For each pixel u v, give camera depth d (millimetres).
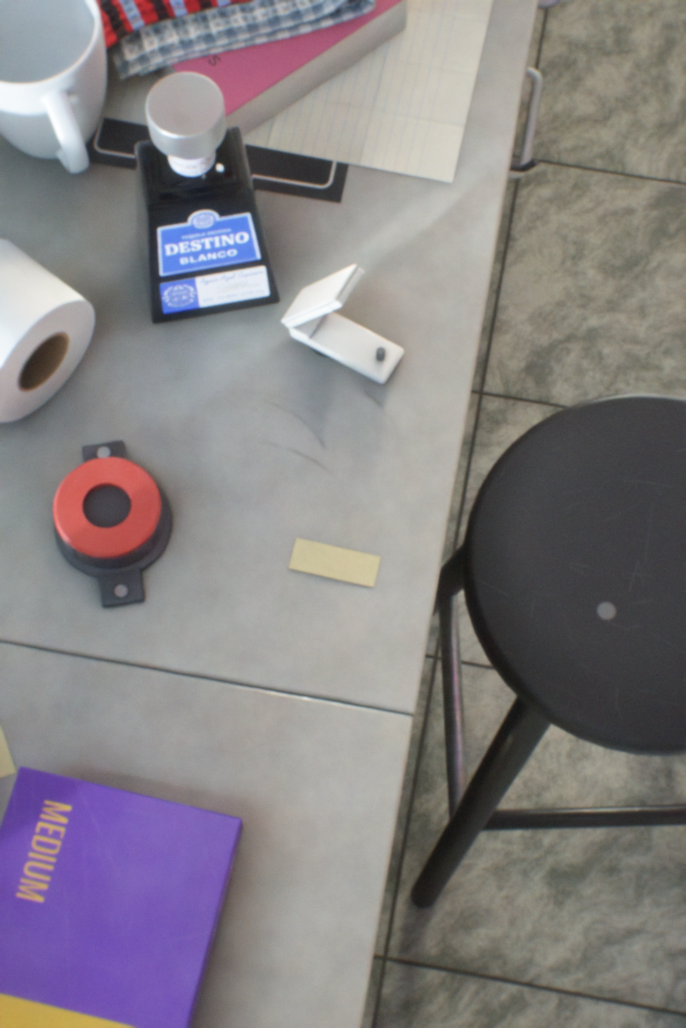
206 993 885
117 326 1026
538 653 1268
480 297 1037
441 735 1876
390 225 1054
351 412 1007
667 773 1863
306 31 1062
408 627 959
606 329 2063
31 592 964
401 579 969
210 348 1022
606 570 1295
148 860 851
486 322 2064
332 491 989
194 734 935
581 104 2181
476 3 1116
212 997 884
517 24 1111
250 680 947
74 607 961
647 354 2051
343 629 958
